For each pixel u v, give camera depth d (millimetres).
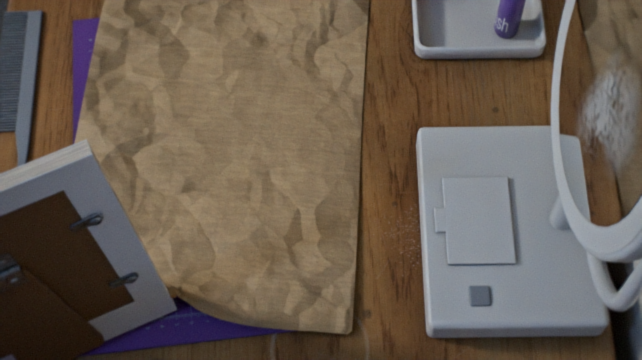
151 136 761
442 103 777
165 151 755
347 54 795
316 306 700
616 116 535
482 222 702
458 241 695
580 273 687
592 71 572
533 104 777
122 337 692
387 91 782
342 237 724
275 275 711
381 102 778
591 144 568
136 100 775
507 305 677
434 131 737
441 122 770
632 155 513
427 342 693
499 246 694
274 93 777
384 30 808
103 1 821
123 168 749
